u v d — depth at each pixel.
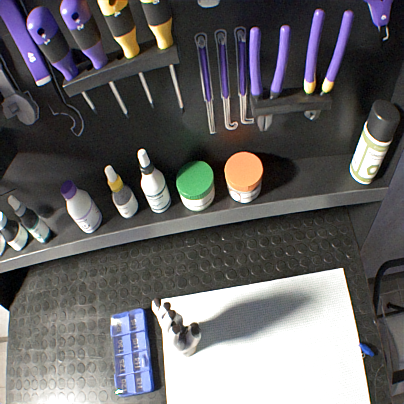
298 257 0.717
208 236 0.757
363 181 0.533
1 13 0.253
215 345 0.667
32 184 0.513
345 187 0.539
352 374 0.616
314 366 0.631
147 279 0.734
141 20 0.318
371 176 0.518
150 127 0.467
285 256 0.721
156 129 0.473
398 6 0.311
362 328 0.646
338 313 0.663
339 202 0.554
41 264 0.781
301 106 0.410
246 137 0.512
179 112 0.452
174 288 0.720
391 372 0.909
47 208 0.577
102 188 0.564
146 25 0.325
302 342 0.651
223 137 0.507
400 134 0.448
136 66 0.318
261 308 0.685
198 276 0.724
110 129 0.455
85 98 0.359
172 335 0.452
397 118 0.404
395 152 0.478
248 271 0.717
